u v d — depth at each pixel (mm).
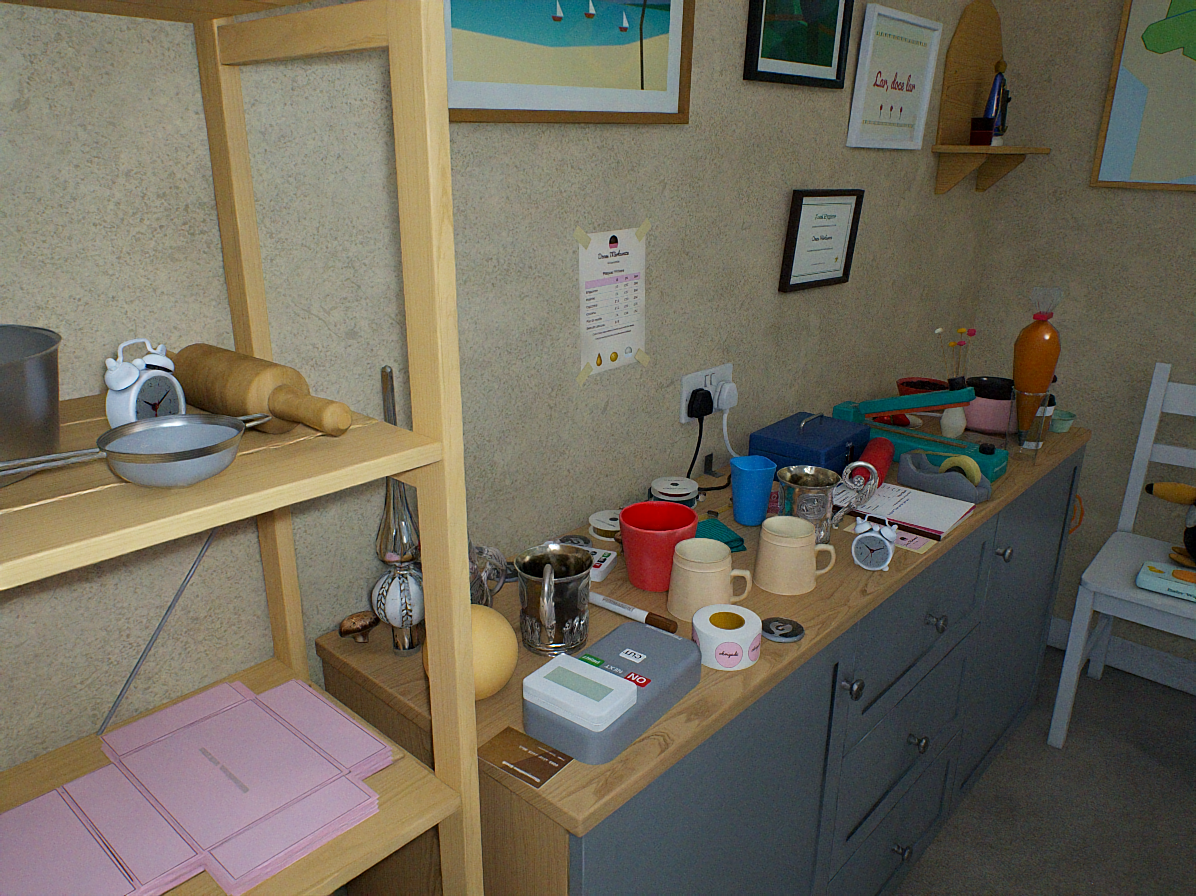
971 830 1872
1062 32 2203
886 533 1222
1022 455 1736
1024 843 1839
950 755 1661
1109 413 2335
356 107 961
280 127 903
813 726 1149
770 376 1741
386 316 1049
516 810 857
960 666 1594
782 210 1638
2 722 834
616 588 1188
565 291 1263
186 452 558
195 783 793
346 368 1025
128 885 683
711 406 1551
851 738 1249
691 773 921
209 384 711
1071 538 2475
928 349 2307
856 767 1291
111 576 879
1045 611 2007
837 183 1765
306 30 692
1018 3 2234
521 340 1221
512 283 1185
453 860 845
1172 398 2163
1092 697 2339
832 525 1325
